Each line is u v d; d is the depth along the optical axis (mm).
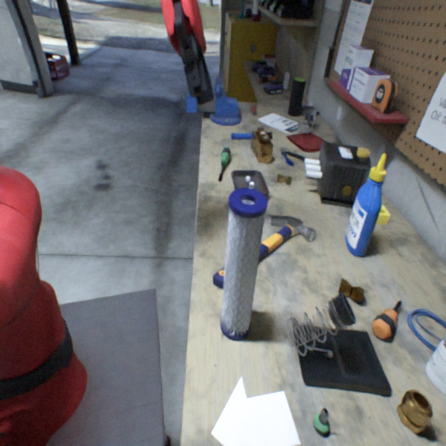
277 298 669
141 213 2504
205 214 891
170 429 1333
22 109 4004
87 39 8066
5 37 4186
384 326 596
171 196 2730
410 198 928
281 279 713
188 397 500
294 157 1229
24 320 467
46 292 493
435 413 523
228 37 3081
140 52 7439
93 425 603
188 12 453
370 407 512
